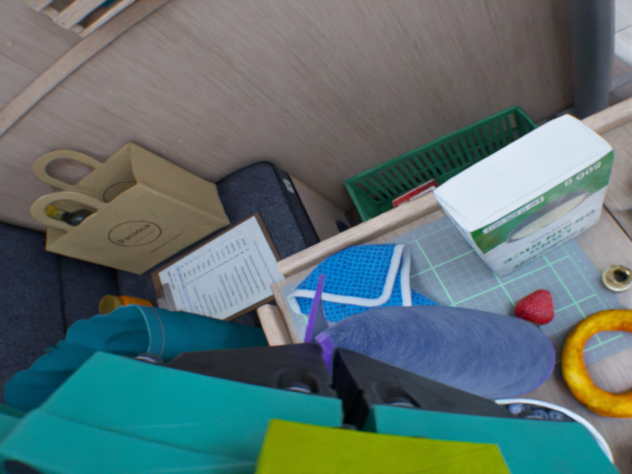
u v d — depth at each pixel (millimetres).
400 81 891
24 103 640
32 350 769
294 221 896
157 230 893
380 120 999
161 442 51
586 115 1048
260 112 867
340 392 106
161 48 650
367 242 485
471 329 220
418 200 456
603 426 315
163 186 821
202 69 719
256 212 922
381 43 775
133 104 742
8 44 533
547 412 293
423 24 752
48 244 824
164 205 824
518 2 740
